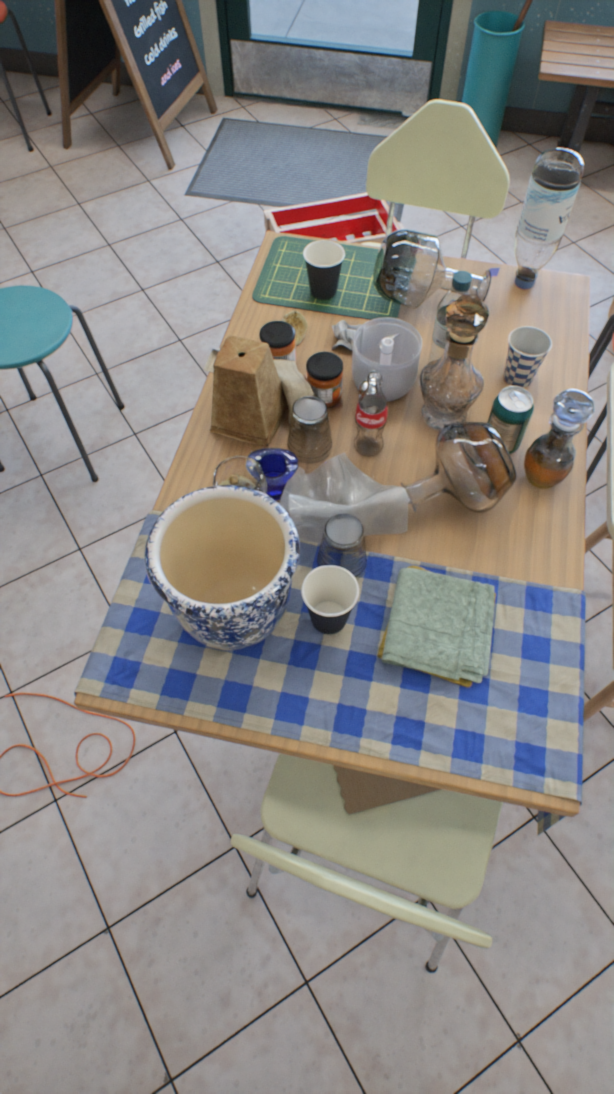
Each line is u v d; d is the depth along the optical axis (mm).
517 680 1022
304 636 1056
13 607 1904
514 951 1489
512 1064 1388
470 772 954
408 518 1170
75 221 2791
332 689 1014
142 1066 1383
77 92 2948
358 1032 1414
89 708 1006
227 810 1634
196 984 1455
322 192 2892
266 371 1172
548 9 2756
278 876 1562
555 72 2527
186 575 1044
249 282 1478
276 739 976
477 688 1016
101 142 3086
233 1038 1407
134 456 2176
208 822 1620
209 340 2444
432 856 1167
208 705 1000
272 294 1455
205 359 2396
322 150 3052
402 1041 1406
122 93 3303
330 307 1436
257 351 1154
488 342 1388
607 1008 1437
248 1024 1421
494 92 2835
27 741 1715
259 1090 1364
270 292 1459
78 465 2157
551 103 3028
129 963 1474
